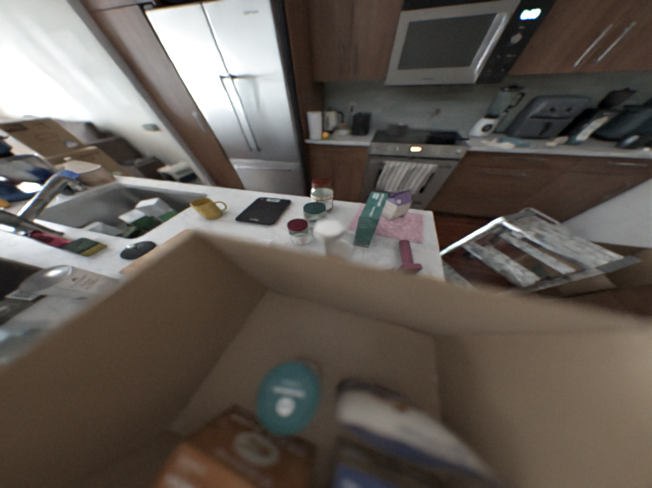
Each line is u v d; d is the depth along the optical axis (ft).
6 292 1.317
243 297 1.156
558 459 0.456
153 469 0.680
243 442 0.698
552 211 5.242
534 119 4.176
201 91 4.276
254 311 1.332
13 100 8.992
